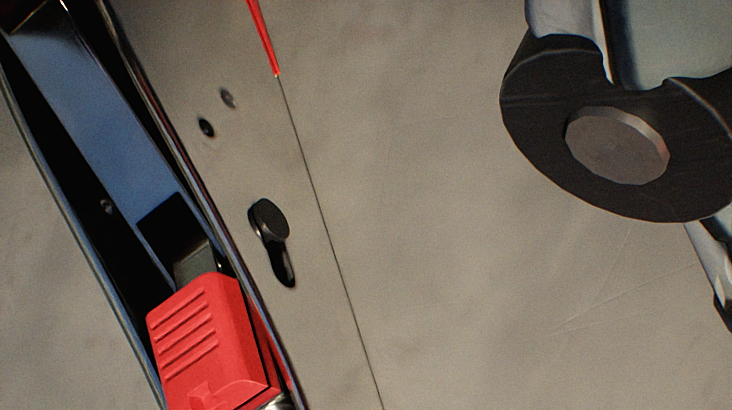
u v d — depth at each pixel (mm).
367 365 224
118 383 260
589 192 81
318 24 246
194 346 210
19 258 283
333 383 214
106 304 266
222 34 239
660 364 197
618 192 80
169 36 224
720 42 68
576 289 207
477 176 221
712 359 192
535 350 209
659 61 69
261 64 245
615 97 73
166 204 244
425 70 231
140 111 219
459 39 228
